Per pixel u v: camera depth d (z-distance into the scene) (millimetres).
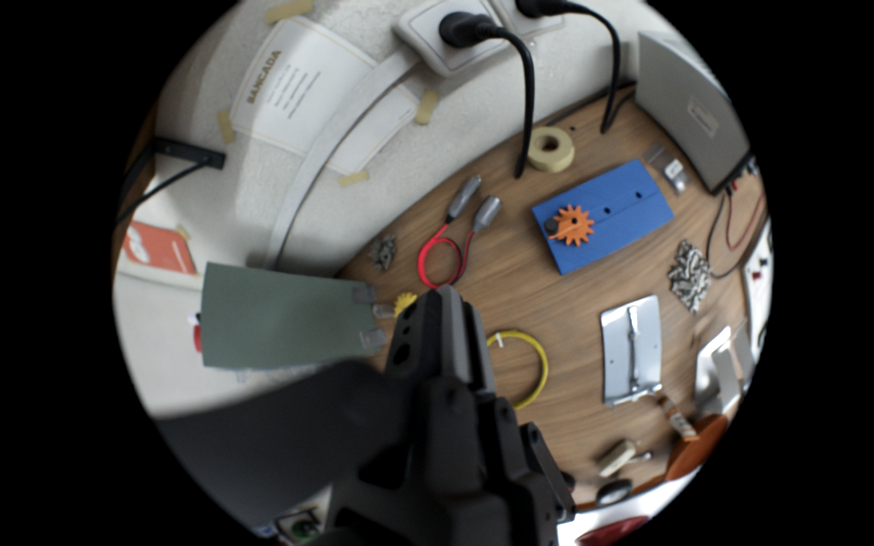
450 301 58
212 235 179
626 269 150
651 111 95
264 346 174
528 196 231
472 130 236
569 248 179
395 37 91
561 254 183
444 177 316
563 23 51
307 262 403
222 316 134
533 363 197
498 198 256
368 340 329
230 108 65
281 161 169
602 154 170
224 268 157
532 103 83
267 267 325
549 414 167
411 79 145
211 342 104
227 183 137
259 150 136
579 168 191
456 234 288
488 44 91
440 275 294
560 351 181
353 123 163
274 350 184
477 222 246
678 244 103
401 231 358
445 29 69
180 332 142
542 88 173
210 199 131
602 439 110
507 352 218
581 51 98
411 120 198
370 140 203
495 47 94
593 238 163
